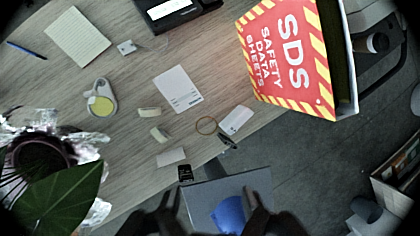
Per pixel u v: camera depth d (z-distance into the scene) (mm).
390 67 1816
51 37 450
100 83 485
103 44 480
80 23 456
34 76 470
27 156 394
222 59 553
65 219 219
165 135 552
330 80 285
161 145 584
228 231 627
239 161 1740
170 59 527
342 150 1945
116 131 549
